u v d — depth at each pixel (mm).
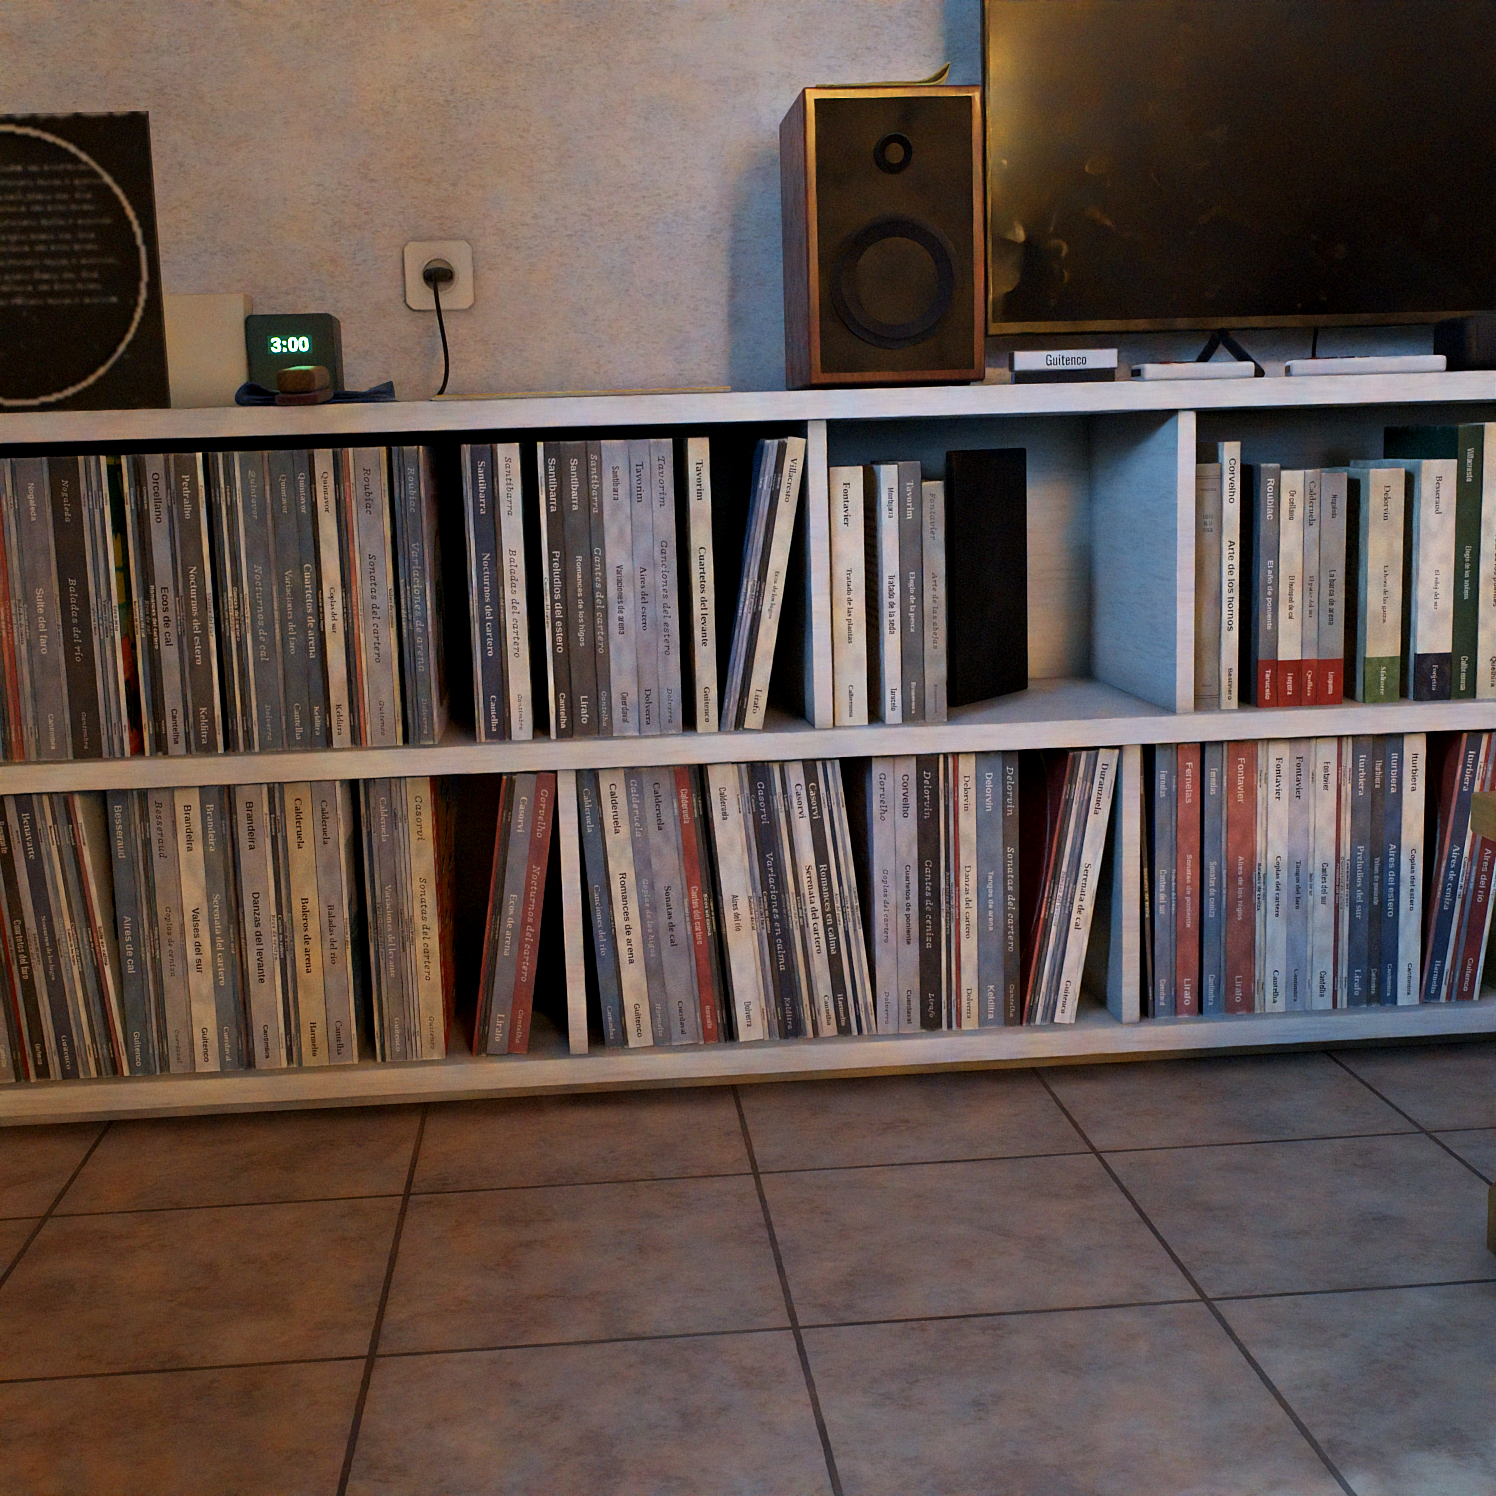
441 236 2350
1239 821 2164
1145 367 2082
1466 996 2222
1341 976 2205
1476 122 2283
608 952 2125
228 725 2051
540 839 2099
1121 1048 2167
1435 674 2162
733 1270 1677
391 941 2102
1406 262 2302
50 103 2287
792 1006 2152
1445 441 2155
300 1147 2009
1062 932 2167
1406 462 2162
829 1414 1424
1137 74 2240
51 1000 2080
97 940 2074
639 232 2369
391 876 2091
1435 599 2148
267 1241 1770
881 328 2044
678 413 2014
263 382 2221
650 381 2399
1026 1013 2177
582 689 2077
